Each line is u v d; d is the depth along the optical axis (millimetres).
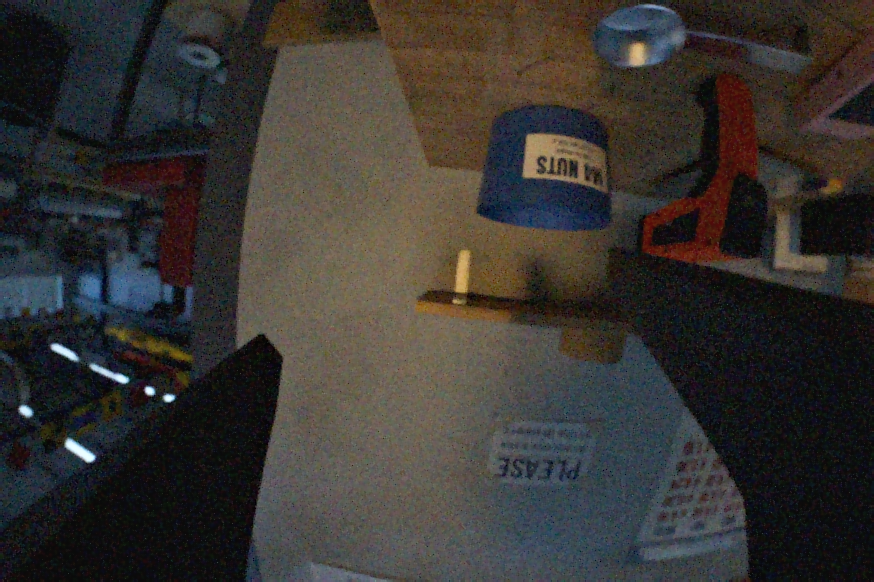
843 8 71
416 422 585
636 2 110
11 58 675
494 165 313
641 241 249
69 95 1462
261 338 74
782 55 101
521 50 205
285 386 604
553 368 560
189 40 767
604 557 565
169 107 1954
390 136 566
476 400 574
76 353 3848
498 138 314
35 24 701
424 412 582
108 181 720
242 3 777
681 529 541
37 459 3709
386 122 565
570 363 557
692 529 538
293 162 583
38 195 1948
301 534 622
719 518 531
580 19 160
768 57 107
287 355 600
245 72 584
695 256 198
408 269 573
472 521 585
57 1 671
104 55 1144
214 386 55
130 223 4171
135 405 3795
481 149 433
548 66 219
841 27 80
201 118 2227
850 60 88
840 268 485
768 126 200
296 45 573
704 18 124
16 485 3030
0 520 2303
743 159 159
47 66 864
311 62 572
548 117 278
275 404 72
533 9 160
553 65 216
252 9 578
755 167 162
